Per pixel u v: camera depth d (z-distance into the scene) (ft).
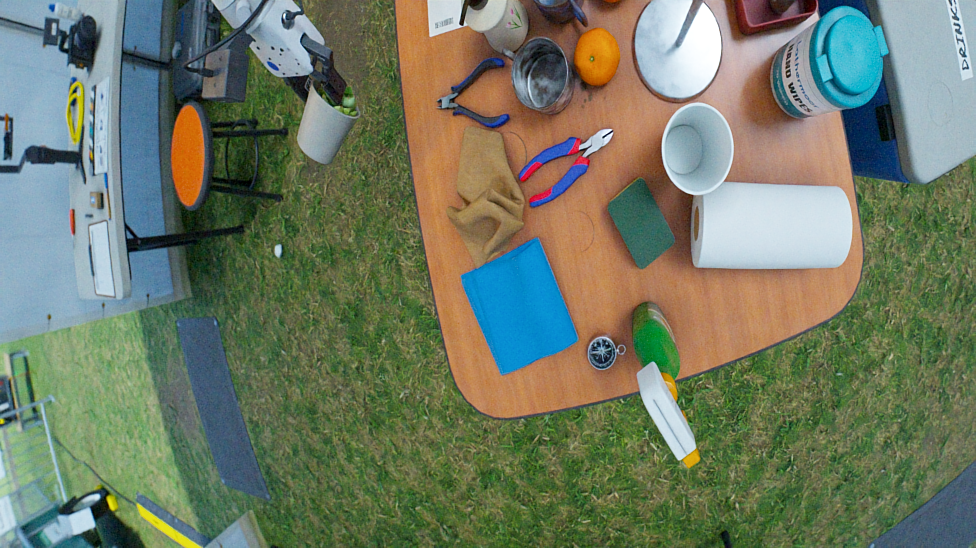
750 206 1.629
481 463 3.959
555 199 1.931
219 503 3.559
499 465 3.957
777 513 3.866
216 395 3.861
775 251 1.599
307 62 1.370
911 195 4.290
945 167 2.066
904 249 4.220
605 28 2.019
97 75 2.016
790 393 4.056
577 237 1.912
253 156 4.341
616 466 3.974
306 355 4.054
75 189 1.858
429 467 3.933
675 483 3.944
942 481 3.802
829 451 3.951
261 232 4.226
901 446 3.917
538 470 3.954
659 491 3.932
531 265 1.801
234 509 3.583
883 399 4.011
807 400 4.014
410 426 3.957
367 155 4.355
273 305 4.067
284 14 1.230
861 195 4.262
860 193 4.272
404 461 3.931
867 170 2.641
